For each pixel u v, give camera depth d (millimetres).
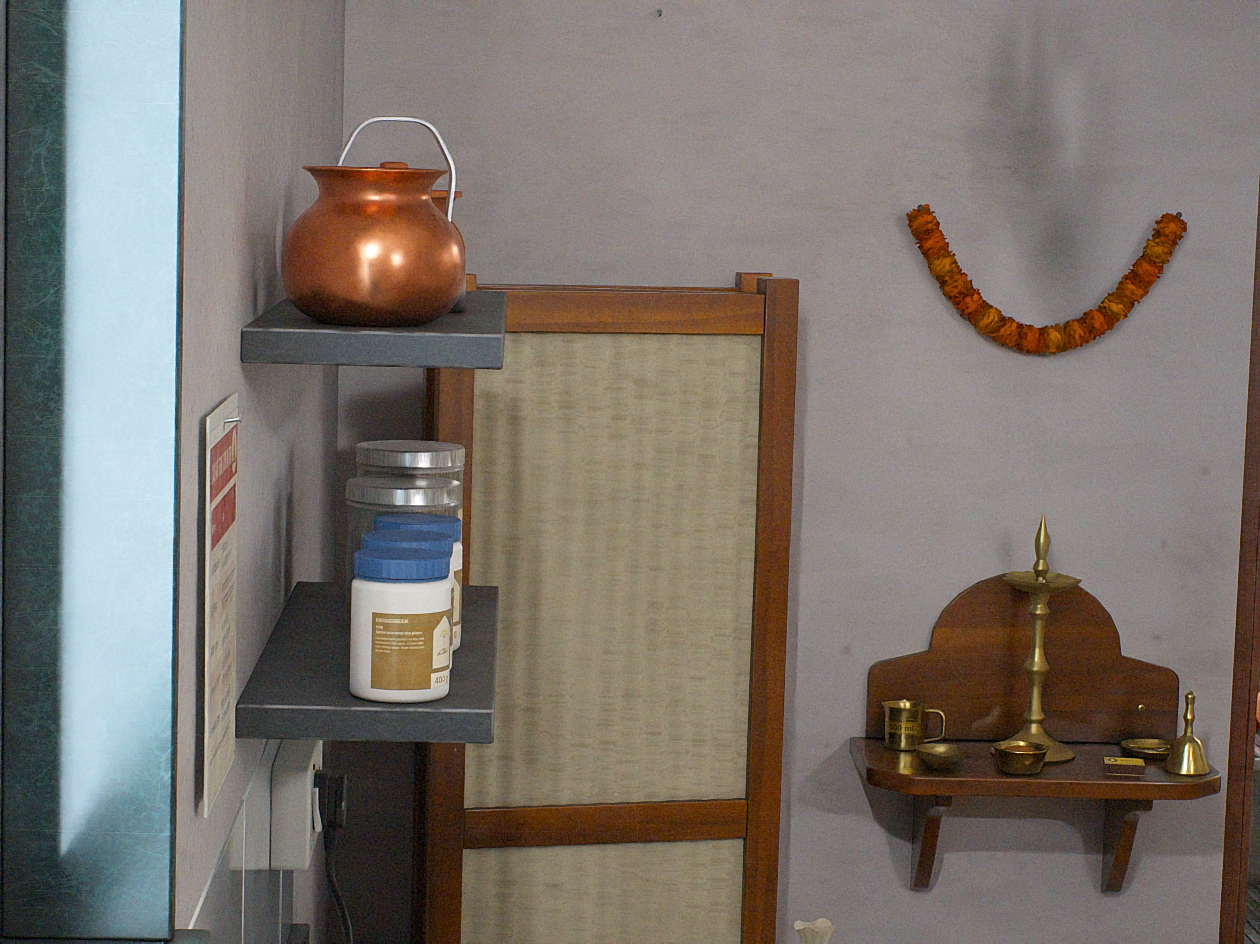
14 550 1951
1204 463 3902
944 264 3819
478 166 3823
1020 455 3892
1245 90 3849
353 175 2466
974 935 3963
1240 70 3846
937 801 3739
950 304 3866
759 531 3678
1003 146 3845
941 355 3873
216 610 2195
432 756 3592
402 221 2467
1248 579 3963
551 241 3837
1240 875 4009
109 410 1943
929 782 3685
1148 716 3923
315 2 3236
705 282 3851
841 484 3887
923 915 3957
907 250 3856
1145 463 3899
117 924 1982
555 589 3627
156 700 1966
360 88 3806
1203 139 3854
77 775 1970
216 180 2211
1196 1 3833
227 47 2269
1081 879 3960
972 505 3897
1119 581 3916
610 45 3811
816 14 3817
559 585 3628
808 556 3897
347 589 2885
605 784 3671
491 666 2688
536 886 3659
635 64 3815
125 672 1963
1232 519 3912
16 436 1943
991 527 3901
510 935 3657
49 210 1927
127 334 1938
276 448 2848
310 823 2888
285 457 2967
